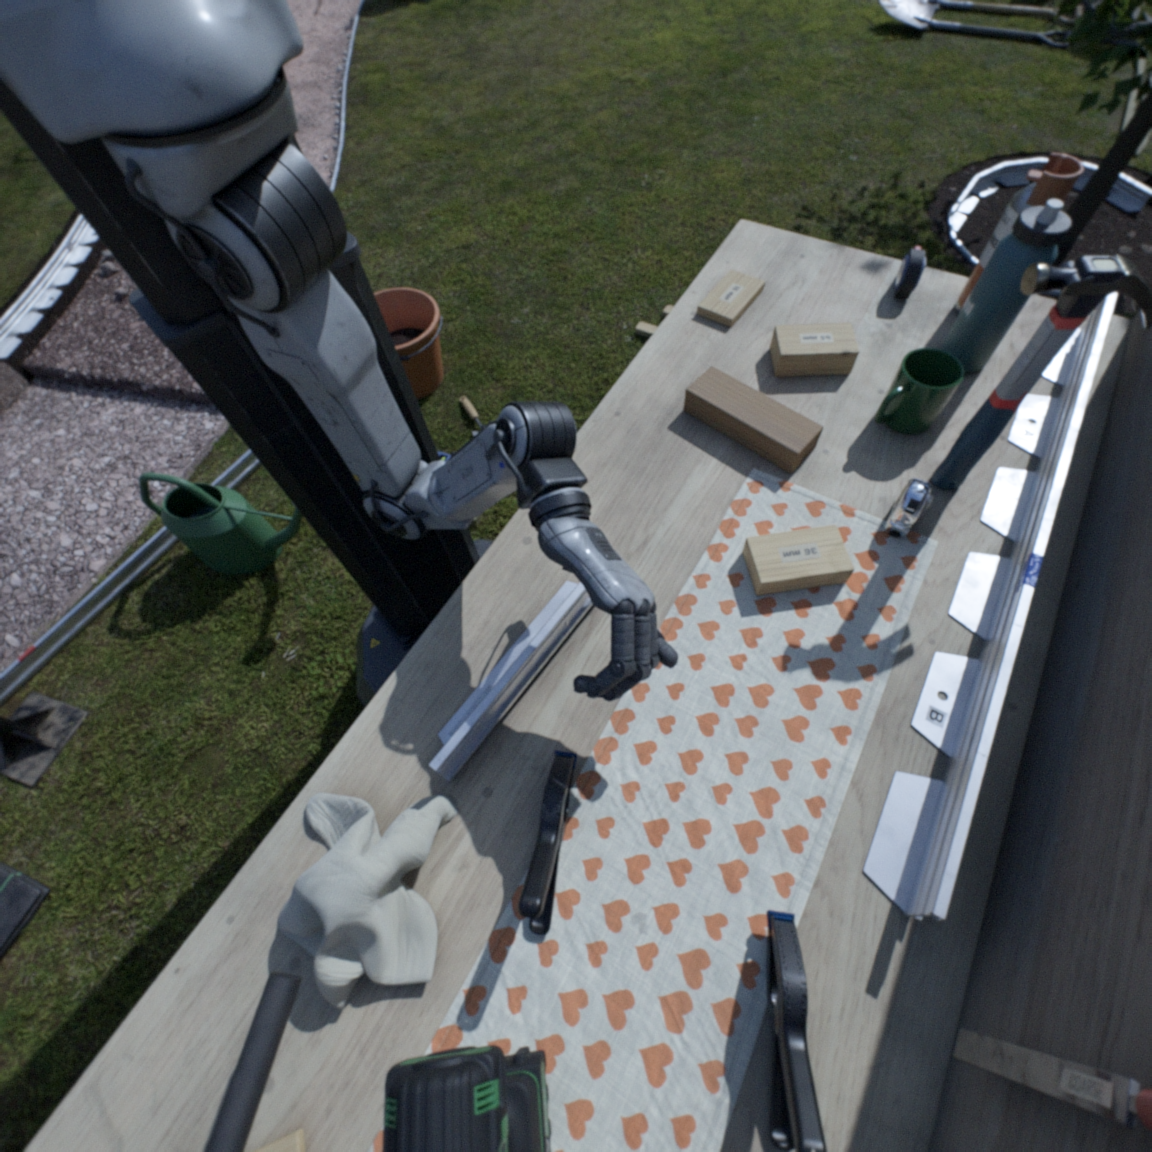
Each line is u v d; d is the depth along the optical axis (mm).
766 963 591
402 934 614
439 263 2634
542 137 3115
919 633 757
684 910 622
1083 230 2591
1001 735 692
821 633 763
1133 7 1744
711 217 2684
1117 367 958
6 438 2492
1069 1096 373
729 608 788
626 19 3750
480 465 698
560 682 753
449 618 806
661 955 605
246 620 1805
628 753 703
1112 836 483
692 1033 574
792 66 3321
